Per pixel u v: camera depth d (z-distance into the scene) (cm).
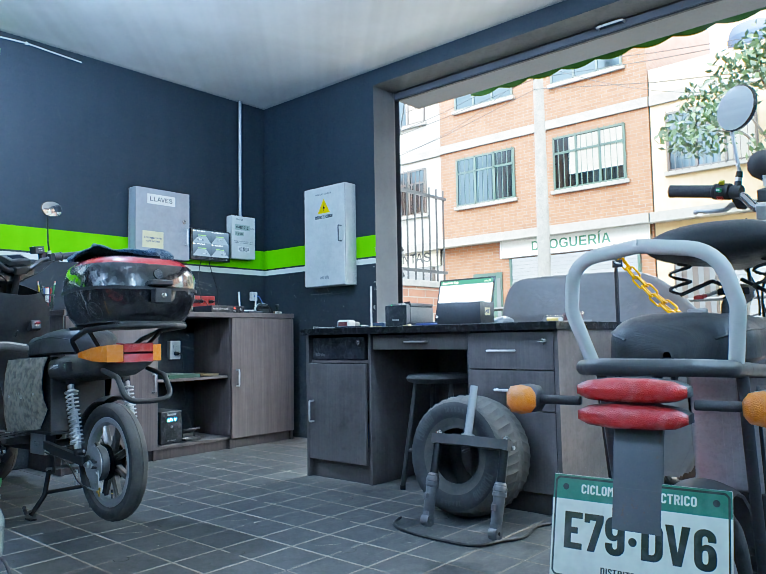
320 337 348.6
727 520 62.3
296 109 490.2
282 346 460.5
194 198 464.4
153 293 230.0
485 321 280.6
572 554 69.4
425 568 199.6
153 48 403.7
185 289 242.1
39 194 387.5
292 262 485.9
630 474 68.3
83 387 270.4
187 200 449.9
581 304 322.5
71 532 244.6
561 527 70.8
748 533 101.2
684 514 64.5
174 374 409.7
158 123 447.2
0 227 370.9
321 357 337.5
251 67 434.4
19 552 222.2
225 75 446.8
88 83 413.1
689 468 295.9
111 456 244.8
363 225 442.1
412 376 304.9
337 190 443.8
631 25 353.9
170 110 454.6
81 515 268.6
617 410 67.3
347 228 440.2
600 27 364.5
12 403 276.2
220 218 479.4
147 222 427.2
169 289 233.1
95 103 415.7
